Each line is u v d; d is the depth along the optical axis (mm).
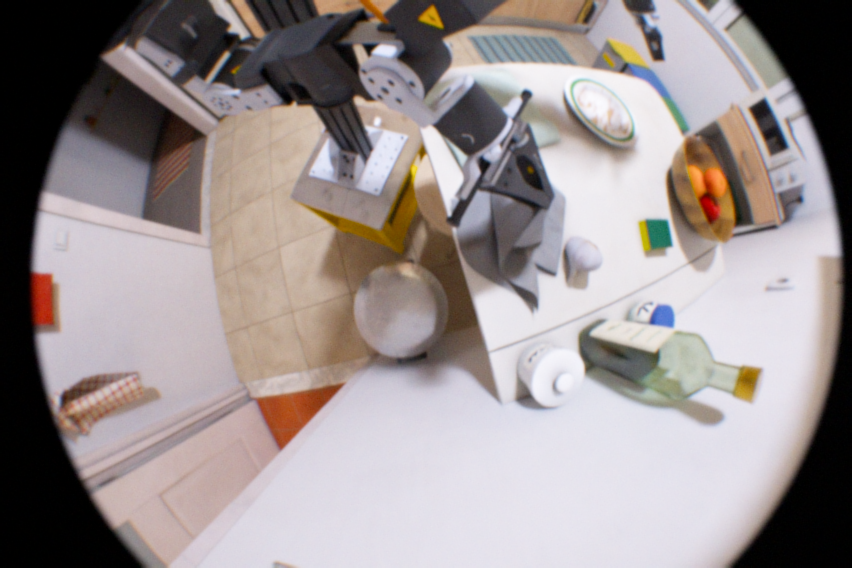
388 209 635
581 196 360
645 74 812
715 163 285
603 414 226
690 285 359
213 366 915
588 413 243
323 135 640
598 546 76
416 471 241
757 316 155
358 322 694
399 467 255
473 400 398
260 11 125
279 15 142
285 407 1070
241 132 1118
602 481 136
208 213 1098
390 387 584
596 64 1075
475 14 65
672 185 366
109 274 350
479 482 198
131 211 931
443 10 66
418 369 680
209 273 1055
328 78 144
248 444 847
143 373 455
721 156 644
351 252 1102
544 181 232
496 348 350
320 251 1100
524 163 228
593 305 354
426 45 92
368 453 300
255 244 1096
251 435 900
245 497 181
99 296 283
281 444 1060
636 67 812
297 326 1086
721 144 617
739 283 277
